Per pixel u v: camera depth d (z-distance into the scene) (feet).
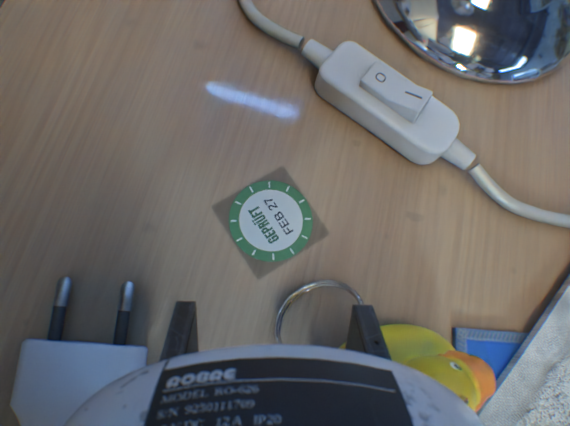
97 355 0.371
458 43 0.534
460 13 0.536
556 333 0.455
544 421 0.426
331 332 0.447
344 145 0.512
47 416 0.352
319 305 0.453
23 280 0.422
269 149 0.498
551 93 0.578
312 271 0.463
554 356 0.447
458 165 0.500
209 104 0.504
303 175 0.494
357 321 0.290
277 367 0.180
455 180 0.518
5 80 0.480
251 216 0.469
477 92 0.561
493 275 0.489
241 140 0.496
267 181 0.483
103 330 0.419
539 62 0.547
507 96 0.566
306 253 0.468
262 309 0.445
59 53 0.498
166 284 0.439
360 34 0.563
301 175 0.493
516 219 0.514
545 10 0.552
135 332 0.422
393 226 0.490
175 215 0.461
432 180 0.514
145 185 0.466
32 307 0.416
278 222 0.471
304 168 0.496
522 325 0.476
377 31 0.568
